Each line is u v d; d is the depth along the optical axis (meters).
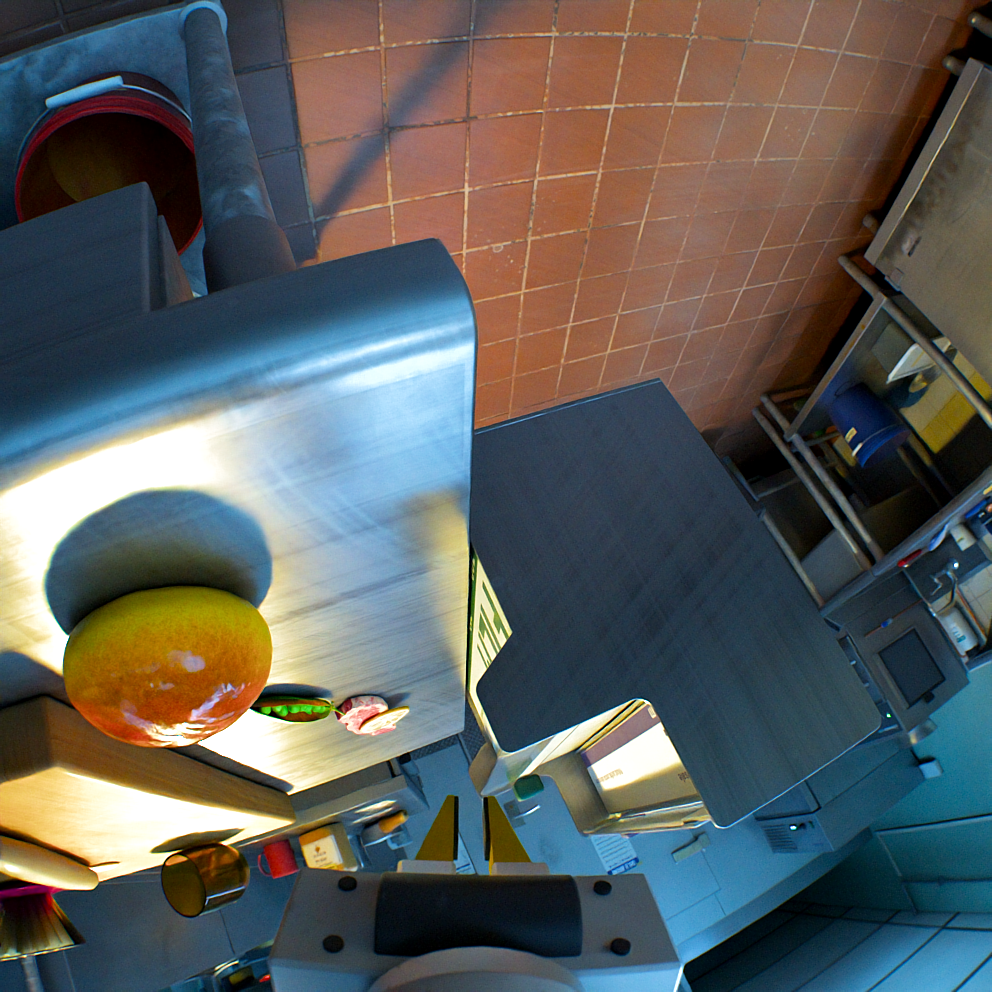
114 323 0.191
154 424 0.168
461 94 0.955
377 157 1.001
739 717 0.296
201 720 0.230
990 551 2.223
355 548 0.279
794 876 3.289
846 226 1.707
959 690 2.412
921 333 1.645
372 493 0.248
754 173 1.381
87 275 0.205
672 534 0.350
